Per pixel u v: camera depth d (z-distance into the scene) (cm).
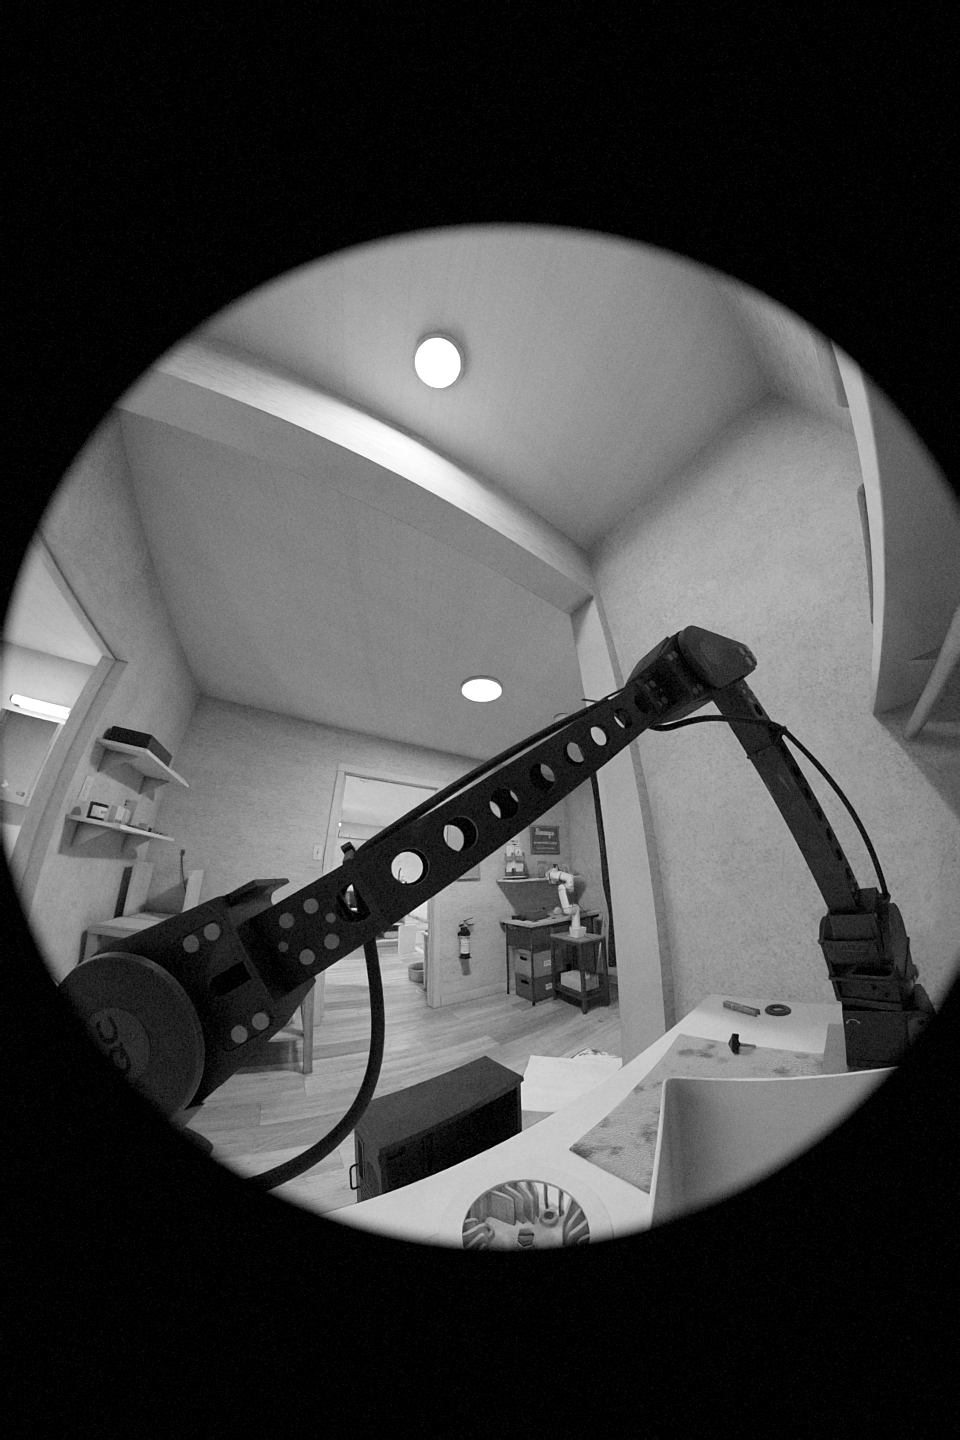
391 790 473.2
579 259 39.1
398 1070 133.4
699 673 23.1
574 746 321.7
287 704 226.9
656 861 68.5
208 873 170.2
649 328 51.4
